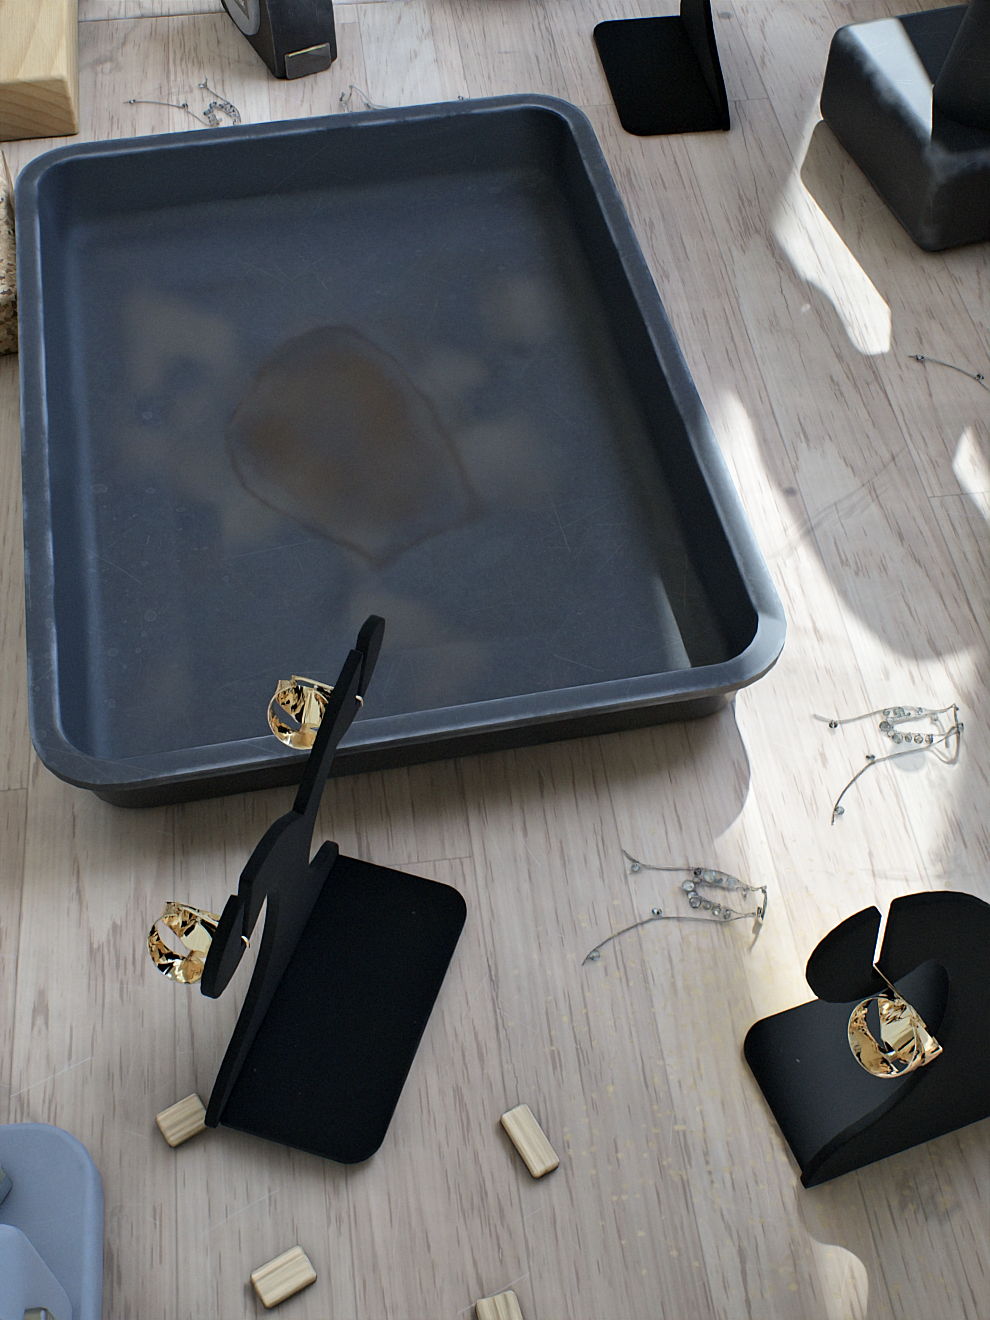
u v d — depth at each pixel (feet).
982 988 1.258
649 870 1.585
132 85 2.397
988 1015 1.293
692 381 1.845
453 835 1.608
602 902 1.563
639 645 1.743
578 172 2.124
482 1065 1.461
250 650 1.737
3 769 1.654
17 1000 1.498
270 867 1.187
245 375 2.000
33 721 1.551
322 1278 1.345
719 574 1.732
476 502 1.871
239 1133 1.421
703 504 1.762
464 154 2.207
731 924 1.547
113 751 1.656
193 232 2.171
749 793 1.640
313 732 1.383
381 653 1.735
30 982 1.509
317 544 1.830
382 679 1.714
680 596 1.786
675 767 1.659
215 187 2.169
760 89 2.397
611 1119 1.430
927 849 1.600
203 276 2.116
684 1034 1.480
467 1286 1.342
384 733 1.544
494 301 2.087
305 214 2.196
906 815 1.625
